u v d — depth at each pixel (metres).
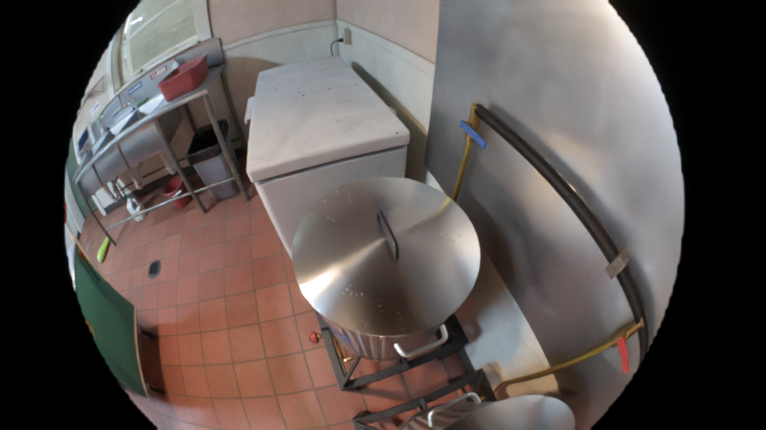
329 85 1.029
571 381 0.348
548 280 0.454
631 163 0.214
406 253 0.487
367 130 0.766
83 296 0.336
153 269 1.321
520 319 0.585
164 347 0.965
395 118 0.814
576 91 0.283
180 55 1.228
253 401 0.873
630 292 0.205
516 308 0.600
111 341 0.464
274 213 0.813
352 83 1.033
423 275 0.457
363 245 0.501
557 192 0.360
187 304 1.192
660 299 0.129
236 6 1.184
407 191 0.606
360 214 0.554
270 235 1.551
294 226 0.890
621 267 0.229
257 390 0.919
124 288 1.167
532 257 0.500
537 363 0.509
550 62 0.309
